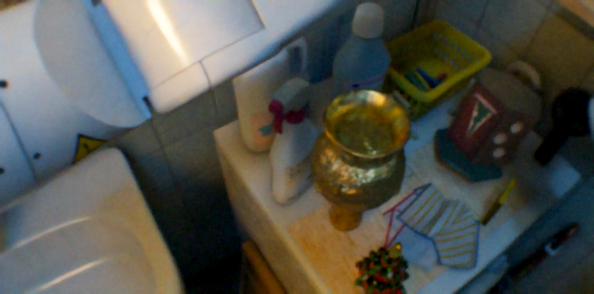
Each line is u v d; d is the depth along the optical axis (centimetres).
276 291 92.4
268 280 94.0
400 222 70.4
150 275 74.0
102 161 78.8
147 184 97.3
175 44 20.0
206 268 149.0
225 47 20.2
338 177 50.6
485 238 69.2
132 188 75.2
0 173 15.2
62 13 18.8
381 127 51.9
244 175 76.5
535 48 87.3
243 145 80.6
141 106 23.0
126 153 86.2
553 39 82.0
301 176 68.6
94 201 73.2
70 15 19.5
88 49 20.0
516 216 71.9
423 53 94.2
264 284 102.8
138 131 84.0
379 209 72.4
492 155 73.4
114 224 73.5
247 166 77.6
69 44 18.5
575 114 66.1
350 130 51.6
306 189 74.1
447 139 78.1
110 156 79.6
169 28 19.7
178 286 64.4
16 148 15.4
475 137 72.5
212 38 20.1
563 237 97.3
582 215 93.9
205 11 19.9
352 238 69.0
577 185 92.1
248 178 76.0
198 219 121.9
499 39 95.3
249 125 72.9
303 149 63.1
